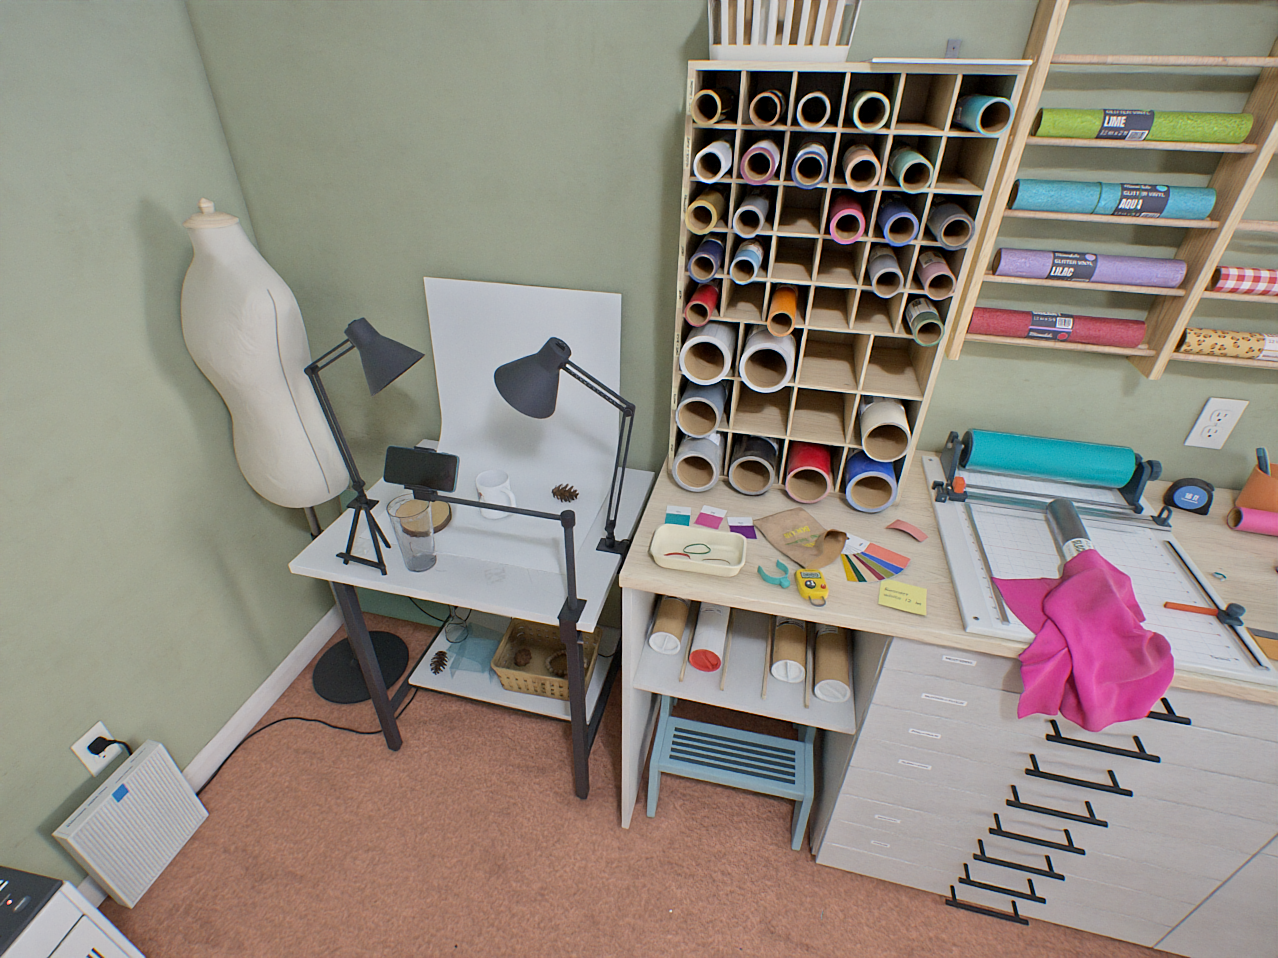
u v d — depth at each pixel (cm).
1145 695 96.0
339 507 212.2
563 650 188.1
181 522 155.2
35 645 126.6
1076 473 128.7
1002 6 105.5
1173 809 112.6
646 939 142.3
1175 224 108.2
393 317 167.1
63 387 124.9
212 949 139.5
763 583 110.7
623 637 124.2
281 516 187.8
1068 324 120.4
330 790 170.8
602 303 147.8
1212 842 114.6
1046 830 123.8
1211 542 122.0
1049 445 129.3
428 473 118.6
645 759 178.3
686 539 119.2
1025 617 102.0
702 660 136.0
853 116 92.6
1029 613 102.4
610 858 156.9
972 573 111.3
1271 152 98.9
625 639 124.3
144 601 148.5
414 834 161.2
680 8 116.4
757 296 130.3
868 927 144.8
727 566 109.1
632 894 150.1
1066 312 127.7
